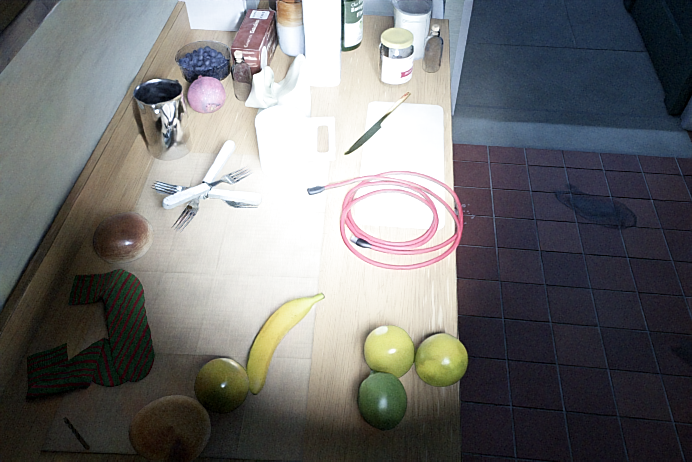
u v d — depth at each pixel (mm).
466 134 2598
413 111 1215
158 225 1004
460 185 2395
